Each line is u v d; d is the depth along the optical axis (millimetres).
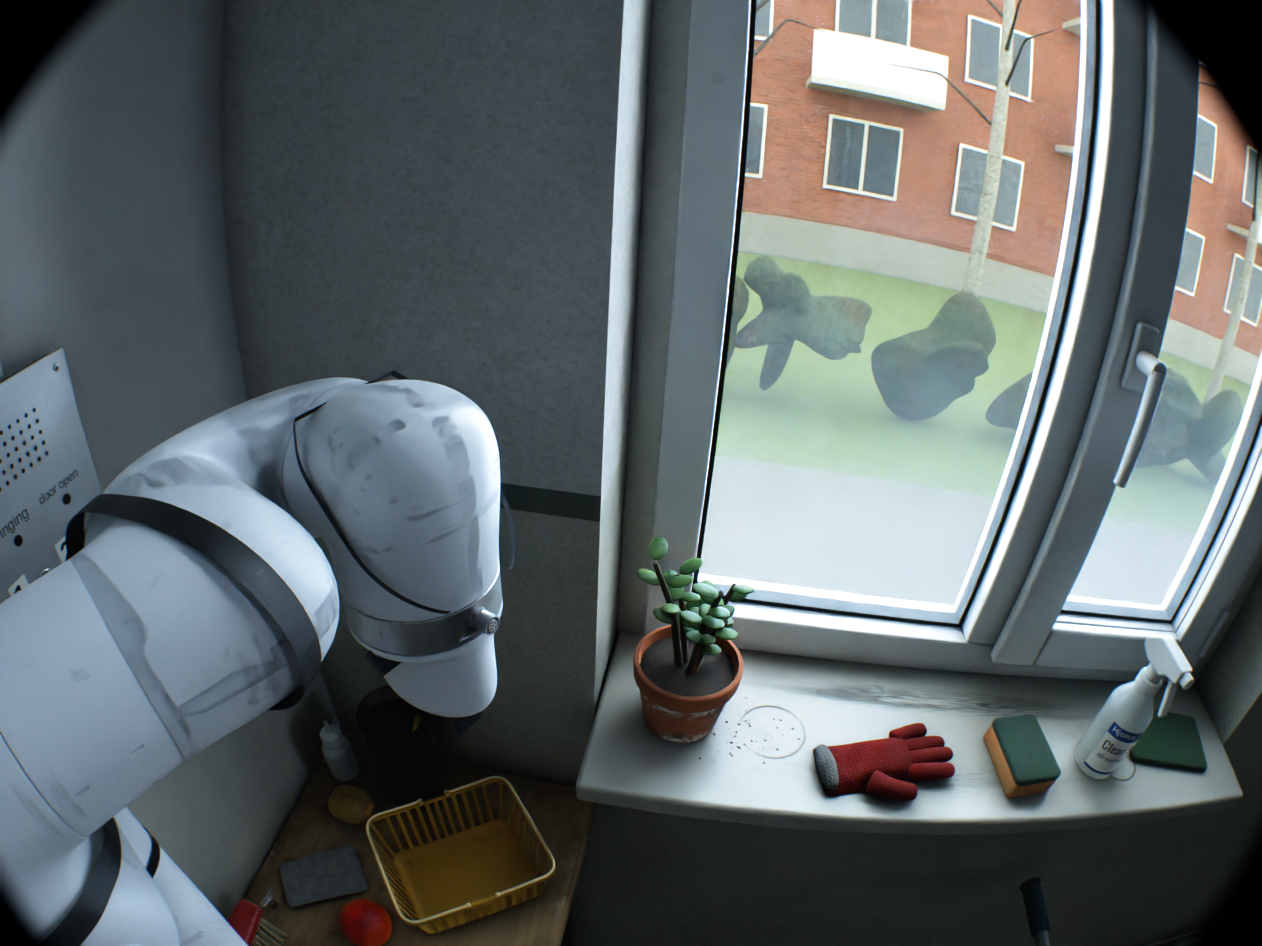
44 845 110
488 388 502
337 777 714
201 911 302
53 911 114
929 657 717
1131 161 390
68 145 262
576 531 557
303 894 568
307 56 374
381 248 455
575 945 1094
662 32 440
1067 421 538
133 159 330
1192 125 330
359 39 365
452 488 242
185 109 363
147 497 180
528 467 533
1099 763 548
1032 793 552
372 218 442
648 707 625
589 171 403
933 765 583
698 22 427
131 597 149
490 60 368
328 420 242
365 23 357
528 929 582
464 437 245
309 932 535
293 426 247
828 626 724
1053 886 774
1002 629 672
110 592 146
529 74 371
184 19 314
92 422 359
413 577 249
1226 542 539
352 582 256
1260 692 506
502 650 652
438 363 498
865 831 564
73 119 257
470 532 257
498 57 366
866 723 661
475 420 254
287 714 669
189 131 377
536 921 591
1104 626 645
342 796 656
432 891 605
